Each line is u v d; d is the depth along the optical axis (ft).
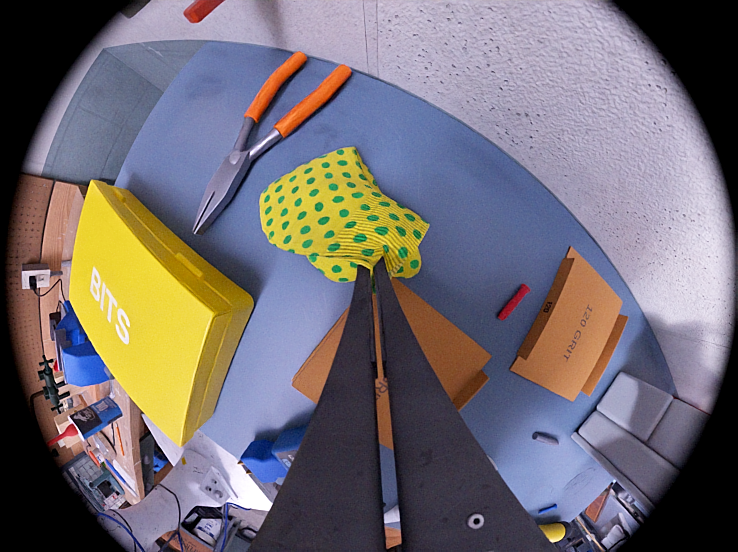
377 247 0.320
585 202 0.376
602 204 0.334
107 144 1.177
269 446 0.484
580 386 0.463
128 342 0.338
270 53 0.441
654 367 0.452
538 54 0.178
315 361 0.482
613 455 0.284
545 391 0.475
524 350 0.447
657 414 0.232
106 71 0.639
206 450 1.326
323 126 0.454
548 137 0.314
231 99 0.455
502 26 0.169
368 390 0.166
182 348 0.329
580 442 0.415
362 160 0.457
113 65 0.662
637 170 0.198
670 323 0.333
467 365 0.470
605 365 0.421
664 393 0.244
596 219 0.385
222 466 1.332
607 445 0.324
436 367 0.473
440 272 0.466
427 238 0.463
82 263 0.337
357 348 0.197
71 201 1.013
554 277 0.456
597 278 0.443
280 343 0.489
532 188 0.445
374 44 0.332
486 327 0.470
